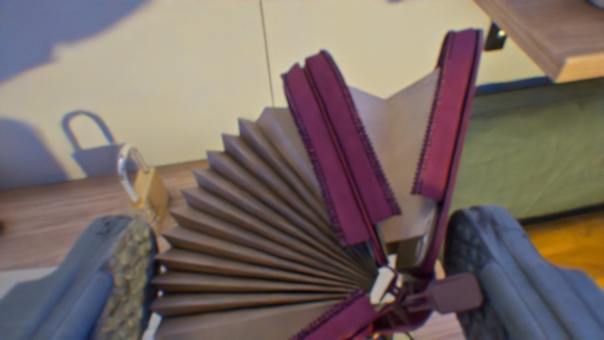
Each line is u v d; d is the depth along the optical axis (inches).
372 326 3.50
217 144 17.65
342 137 3.64
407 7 14.28
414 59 16.05
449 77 3.62
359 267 3.83
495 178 17.06
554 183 17.75
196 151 17.75
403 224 3.80
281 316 3.68
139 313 3.69
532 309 2.50
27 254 15.24
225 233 4.05
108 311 3.16
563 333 2.34
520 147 16.22
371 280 3.71
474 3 14.63
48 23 12.54
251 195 4.37
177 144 17.25
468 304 3.07
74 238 15.62
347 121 3.64
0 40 12.67
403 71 16.41
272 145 4.44
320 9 13.76
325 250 3.77
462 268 3.58
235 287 3.88
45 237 15.72
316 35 14.48
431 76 4.29
